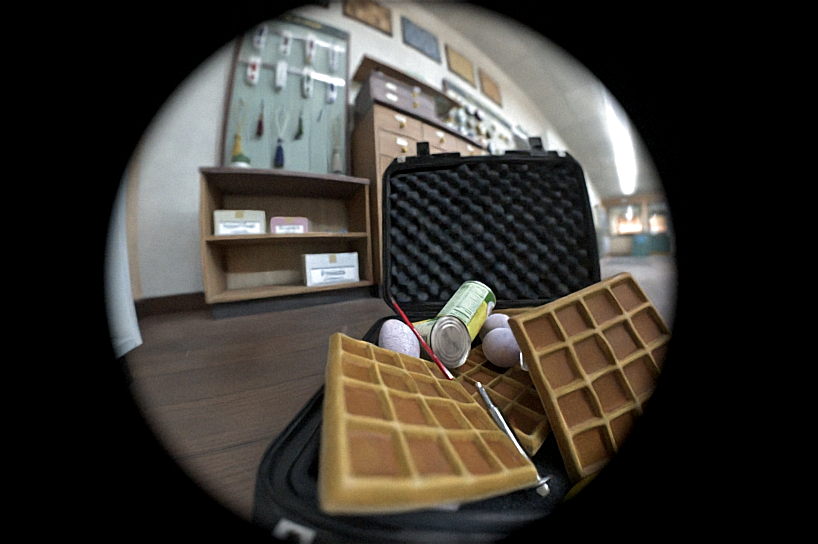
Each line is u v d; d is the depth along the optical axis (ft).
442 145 3.694
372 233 3.303
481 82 6.240
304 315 2.462
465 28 5.044
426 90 4.198
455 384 0.697
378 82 3.090
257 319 2.290
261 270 3.200
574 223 1.292
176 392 0.815
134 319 0.825
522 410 0.580
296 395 0.931
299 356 1.368
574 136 11.039
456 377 0.816
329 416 0.331
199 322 2.106
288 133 3.142
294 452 0.370
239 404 0.816
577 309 0.556
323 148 3.511
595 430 0.386
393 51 4.238
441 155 1.499
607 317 0.508
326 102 3.421
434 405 0.520
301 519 0.225
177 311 2.522
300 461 0.336
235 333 1.792
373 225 3.244
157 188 2.245
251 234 2.331
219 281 2.515
